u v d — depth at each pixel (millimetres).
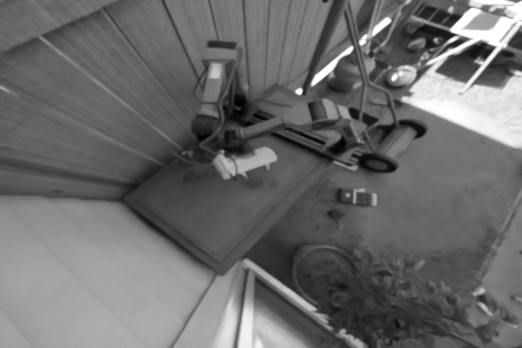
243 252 699
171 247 749
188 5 489
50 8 307
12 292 292
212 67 446
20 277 317
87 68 432
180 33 528
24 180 479
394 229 1261
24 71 363
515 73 1736
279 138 874
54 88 416
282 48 972
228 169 526
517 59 1831
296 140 824
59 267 371
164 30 493
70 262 405
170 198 769
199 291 589
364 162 1372
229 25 629
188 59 612
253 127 540
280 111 934
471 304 1097
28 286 312
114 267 461
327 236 1249
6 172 435
